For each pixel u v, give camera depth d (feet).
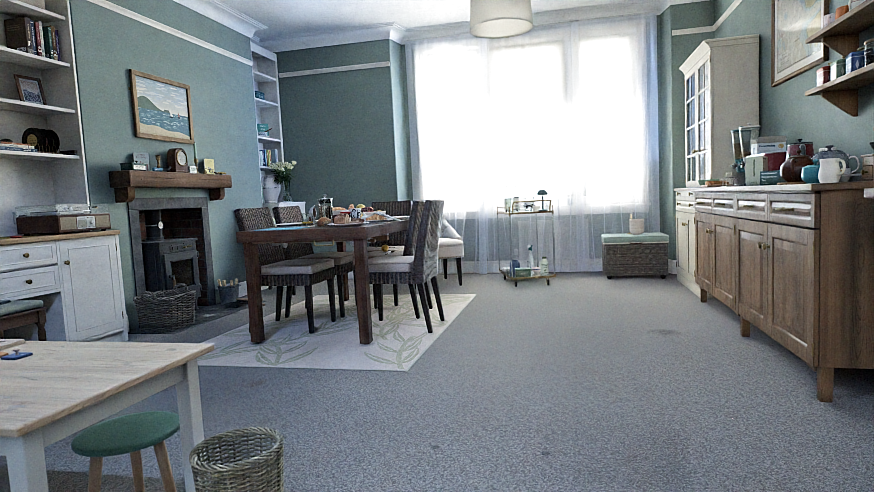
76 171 12.901
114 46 13.786
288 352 11.217
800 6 11.456
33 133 12.101
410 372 9.577
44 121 12.915
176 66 15.965
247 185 19.327
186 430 5.159
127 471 6.406
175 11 15.988
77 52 12.734
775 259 8.657
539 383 8.708
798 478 5.558
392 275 12.298
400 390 8.694
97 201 13.160
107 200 13.446
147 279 15.100
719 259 11.914
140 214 15.895
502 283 18.797
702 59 14.943
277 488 4.810
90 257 12.106
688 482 5.582
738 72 14.022
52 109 12.208
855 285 7.182
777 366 8.969
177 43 16.033
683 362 9.405
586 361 9.719
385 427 7.300
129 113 14.199
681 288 16.273
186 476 5.207
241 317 15.112
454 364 9.915
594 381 8.678
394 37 20.884
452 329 12.563
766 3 13.456
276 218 14.492
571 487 5.594
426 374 9.426
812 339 7.393
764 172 9.160
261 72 21.895
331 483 5.906
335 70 21.225
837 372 8.556
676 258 19.083
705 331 11.339
